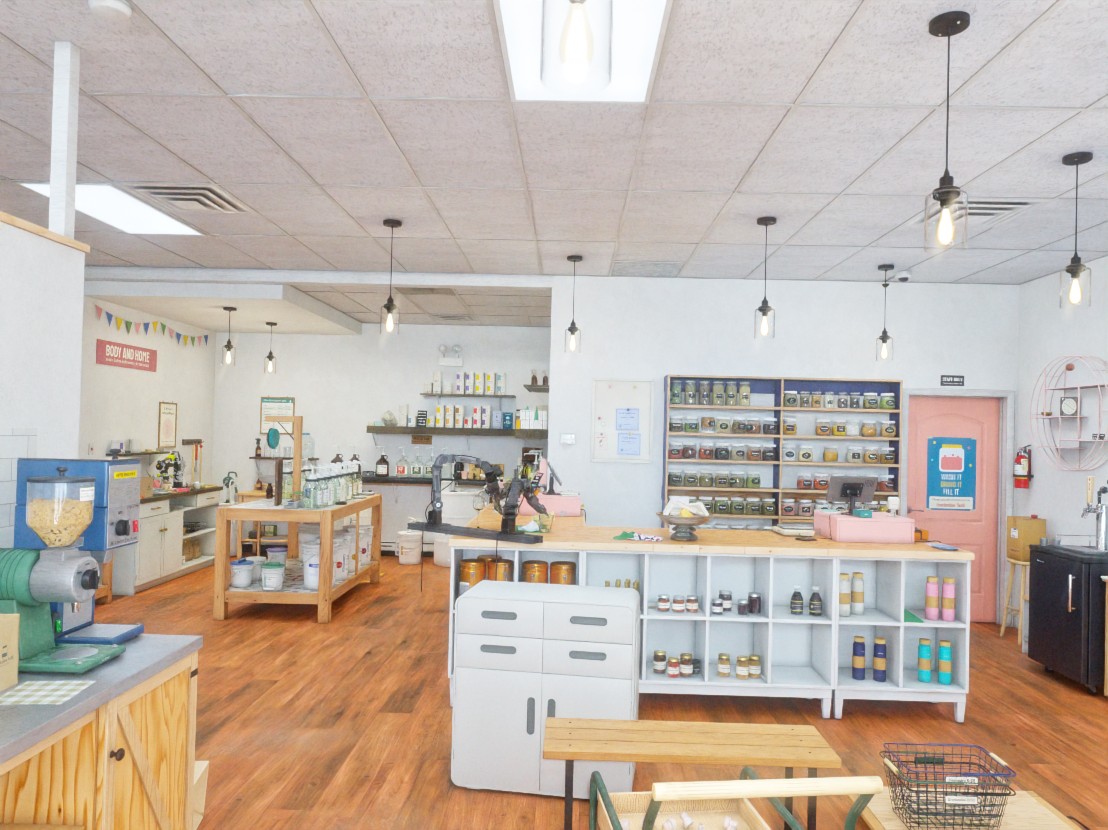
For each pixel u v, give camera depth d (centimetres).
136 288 733.0
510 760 353.5
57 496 251.8
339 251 636.2
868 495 513.2
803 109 339.9
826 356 705.0
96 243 628.8
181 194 496.3
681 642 495.6
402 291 768.8
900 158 395.5
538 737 351.6
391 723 434.8
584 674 348.9
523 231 558.4
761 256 619.3
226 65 311.1
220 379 1009.9
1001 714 472.4
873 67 299.8
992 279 684.7
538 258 641.8
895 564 464.7
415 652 573.6
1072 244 558.2
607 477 707.3
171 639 265.7
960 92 317.8
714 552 456.6
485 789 357.7
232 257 670.2
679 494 703.8
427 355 1005.2
